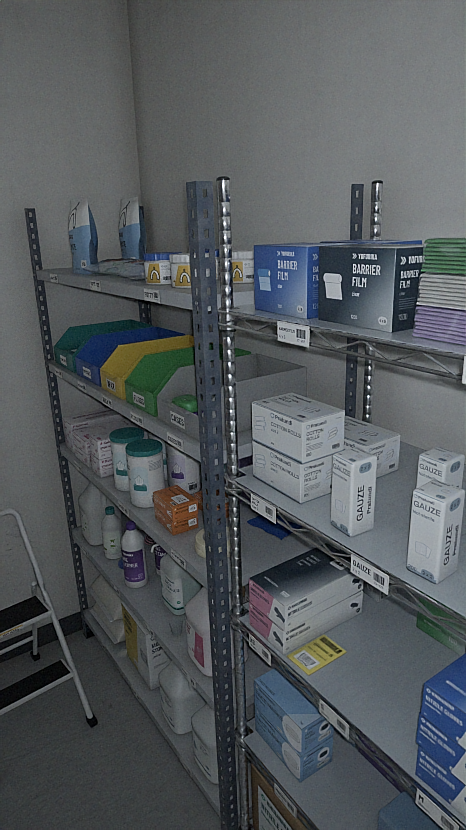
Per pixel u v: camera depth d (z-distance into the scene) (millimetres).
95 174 2197
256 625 1280
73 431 2169
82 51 2057
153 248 2323
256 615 1270
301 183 1539
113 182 2244
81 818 1797
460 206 1167
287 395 1200
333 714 1064
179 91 1933
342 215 1441
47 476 2394
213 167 1861
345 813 1251
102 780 1925
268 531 1614
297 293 970
